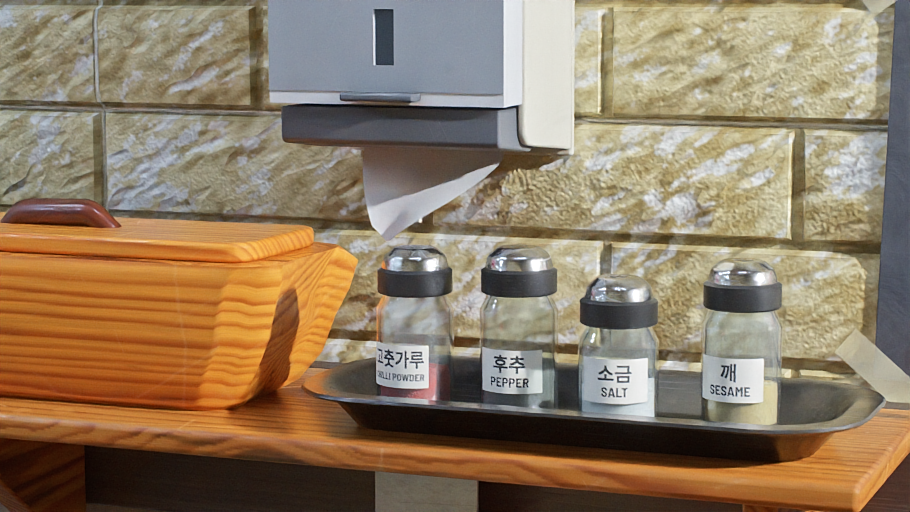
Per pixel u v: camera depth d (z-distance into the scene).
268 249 1.146
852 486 0.979
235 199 1.314
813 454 1.039
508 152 1.237
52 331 1.159
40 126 1.359
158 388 1.149
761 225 1.194
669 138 1.209
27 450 1.287
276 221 1.314
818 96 1.173
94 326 1.150
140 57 1.326
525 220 1.247
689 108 1.202
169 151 1.327
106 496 1.350
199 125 1.318
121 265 1.135
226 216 1.326
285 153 1.297
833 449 1.054
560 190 1.235
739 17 1.185
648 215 1.218
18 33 1.356
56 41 1.347
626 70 1.212
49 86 1.353
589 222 1.232
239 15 1.298
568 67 1.210
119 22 1.328
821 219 1.181
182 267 1.123
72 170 1.354
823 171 1.177
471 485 1.207
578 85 1.223
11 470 1.272
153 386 1.150
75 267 1.144
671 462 1.026
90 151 1.349
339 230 1.297
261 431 1.098
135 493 1.342
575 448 1.057
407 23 1.131
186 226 1.201
